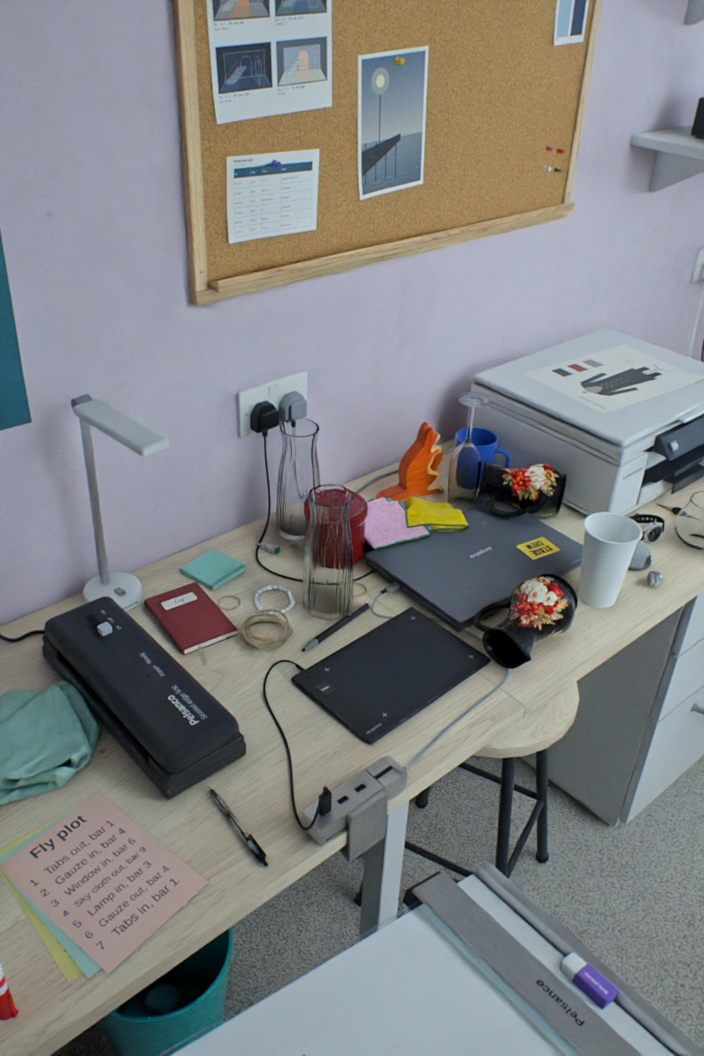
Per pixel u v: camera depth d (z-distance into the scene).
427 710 1.255
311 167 1.387
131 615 1.403
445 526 1.585
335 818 1.060
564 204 1.792
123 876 1.016
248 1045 0.760
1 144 1.088
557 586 1.344
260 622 1.395
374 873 1.289
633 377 1.795
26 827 1.070
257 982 1.685
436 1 1.406
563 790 2.091
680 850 1.964
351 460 1.772
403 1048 0.791
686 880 1.902
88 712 1.199
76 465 1.357
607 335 1.983
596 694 1.876
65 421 1.312
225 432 1.524
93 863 1.029
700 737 2.038
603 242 2.014
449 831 1.984
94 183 1.185
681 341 2.467
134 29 1.132
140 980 0.927
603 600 1.451
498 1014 0.846
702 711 1.878
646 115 1.913
